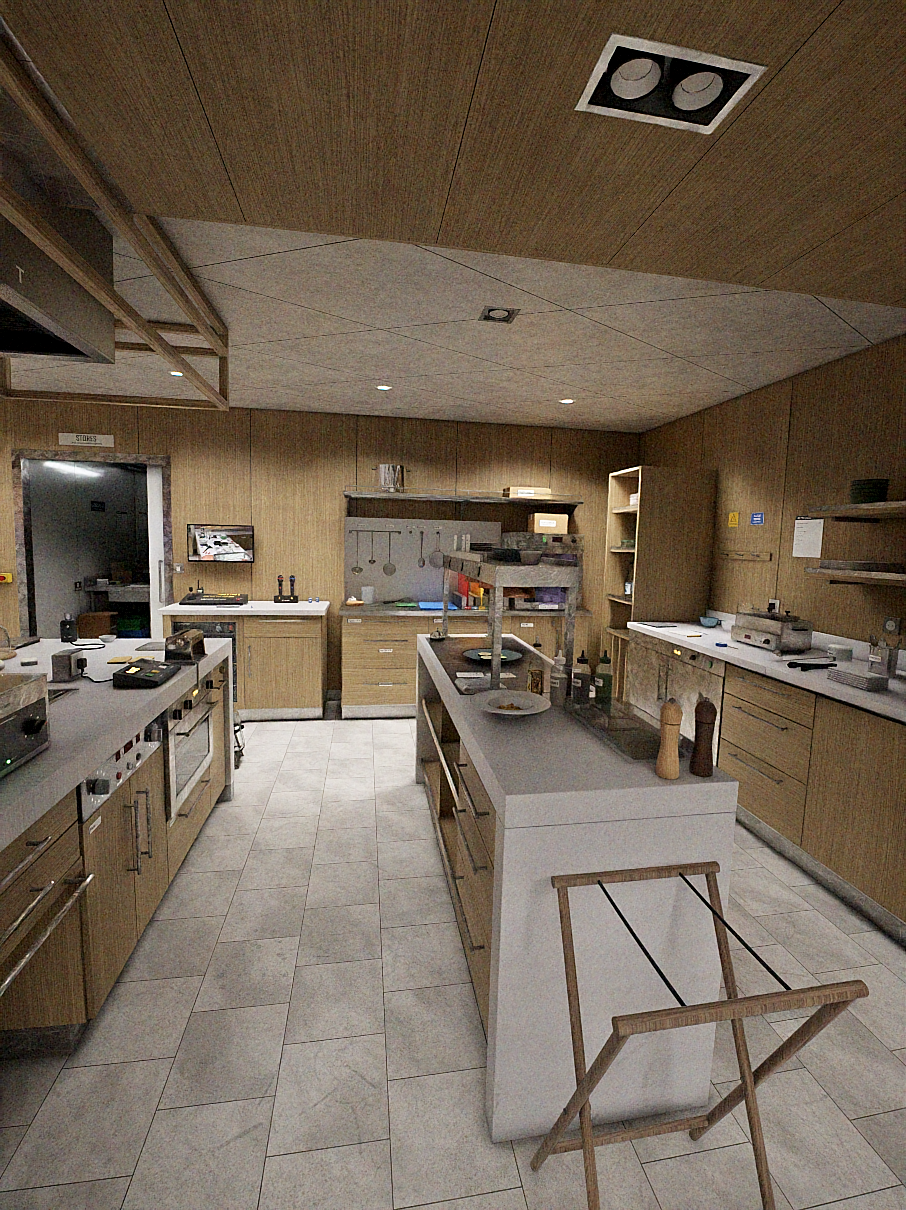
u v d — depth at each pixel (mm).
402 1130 1335
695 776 1343
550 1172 1249
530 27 992
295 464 4669
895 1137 1329
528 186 1454
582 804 1254
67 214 1634
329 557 4798
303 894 2235
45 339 1885
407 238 1727
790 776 2488
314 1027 1619
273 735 4025
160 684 2035
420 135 1277
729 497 3896
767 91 1115
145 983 1757
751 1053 1563
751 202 1487
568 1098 1333
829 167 1334
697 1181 1234
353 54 1059
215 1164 1244
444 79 1115
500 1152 1290
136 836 1720
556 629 4594
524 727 1673
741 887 2349
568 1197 1199
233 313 2611
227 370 2822
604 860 1279
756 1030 1640
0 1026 1455
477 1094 1431
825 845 2285
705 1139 1326
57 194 1521
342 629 4308
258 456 4611
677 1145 1312
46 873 1279
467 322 2658
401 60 1071
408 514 4877
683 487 3992
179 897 2189
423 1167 1254
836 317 2457
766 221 1572
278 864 2437
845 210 1503
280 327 2777
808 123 1196
